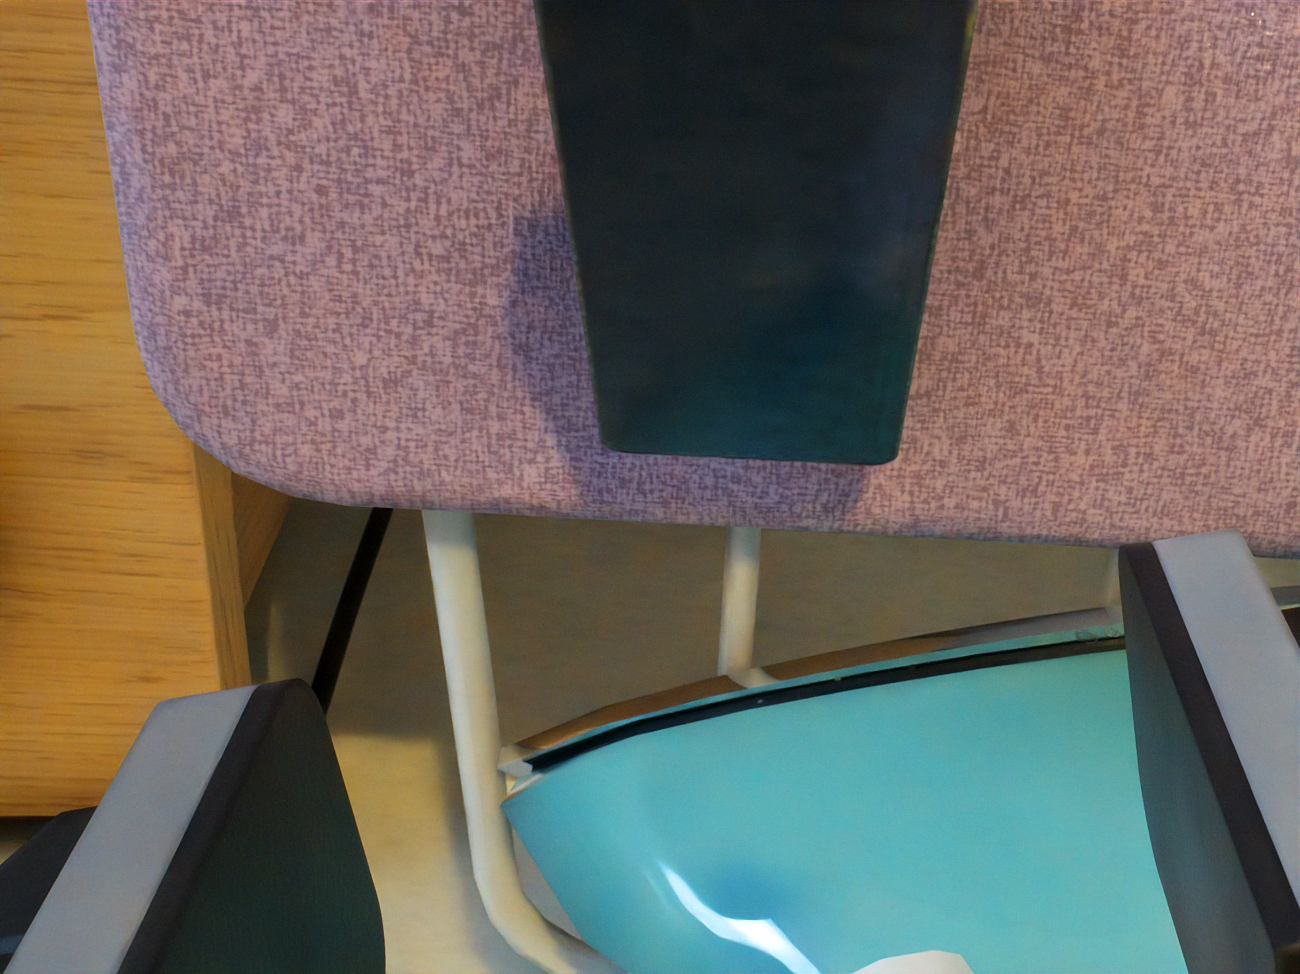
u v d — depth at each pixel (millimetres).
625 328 230
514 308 271
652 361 238
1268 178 269
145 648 471
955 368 282
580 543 666
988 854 298
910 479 292
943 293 275
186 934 83
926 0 175
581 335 274
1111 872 295
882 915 295
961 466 292
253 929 91
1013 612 665
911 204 206
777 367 239
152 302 267
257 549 561
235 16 245
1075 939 289
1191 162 267
